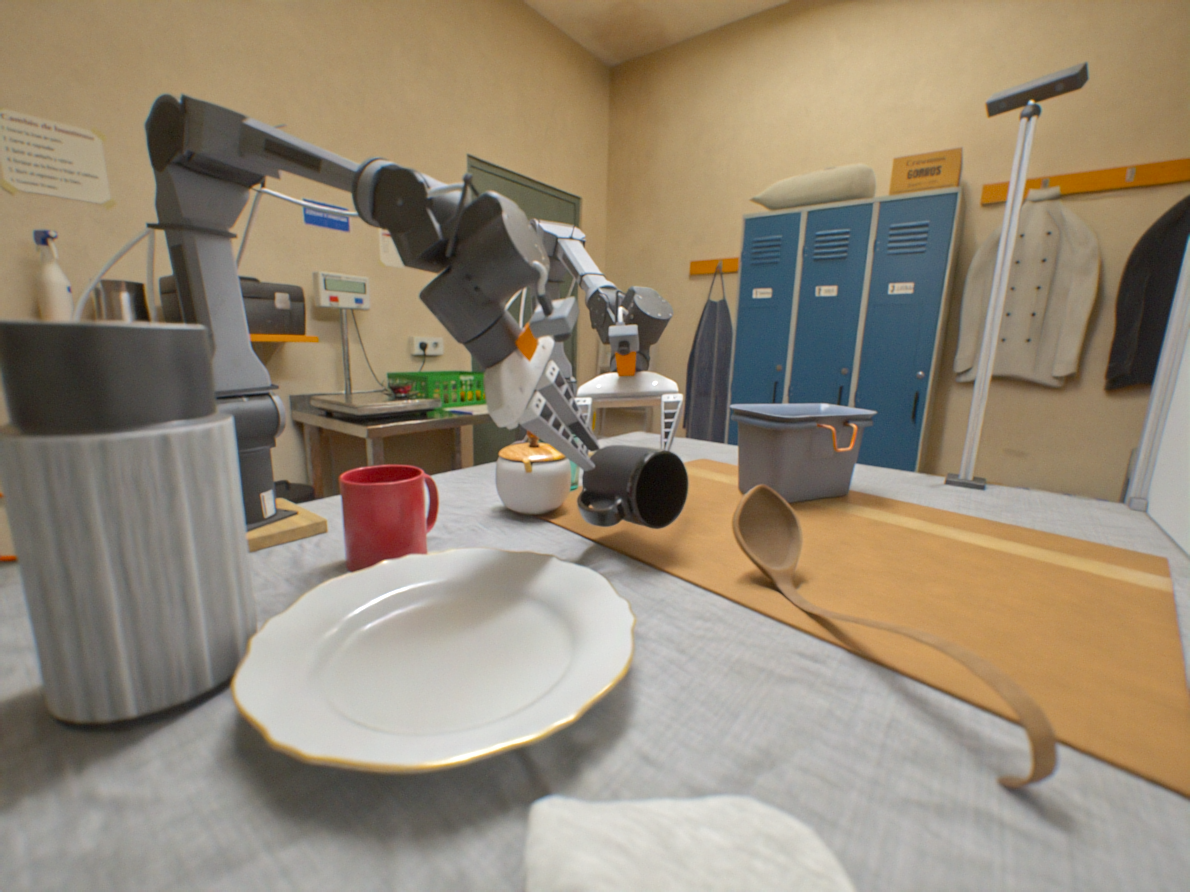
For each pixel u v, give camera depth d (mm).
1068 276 2040
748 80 2741
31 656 372
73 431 273
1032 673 380
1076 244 2007
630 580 520
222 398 554
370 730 288
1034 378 2158
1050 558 598
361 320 2196
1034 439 2236
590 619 404
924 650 405
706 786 279
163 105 478
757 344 2563
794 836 247
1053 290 2073
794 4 2558
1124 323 1960
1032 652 407
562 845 221
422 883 225
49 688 300
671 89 3007
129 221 1577
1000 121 2156
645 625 437
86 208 1500
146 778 274
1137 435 2042
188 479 307
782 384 2516
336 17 1953
